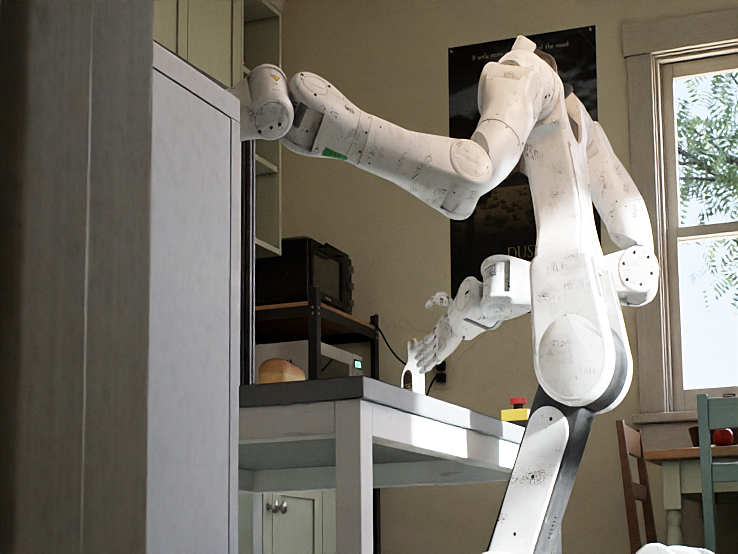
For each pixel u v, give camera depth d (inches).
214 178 69.27
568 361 107.82
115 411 16.67
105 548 16.29
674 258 207.06
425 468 138.48
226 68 189.67
